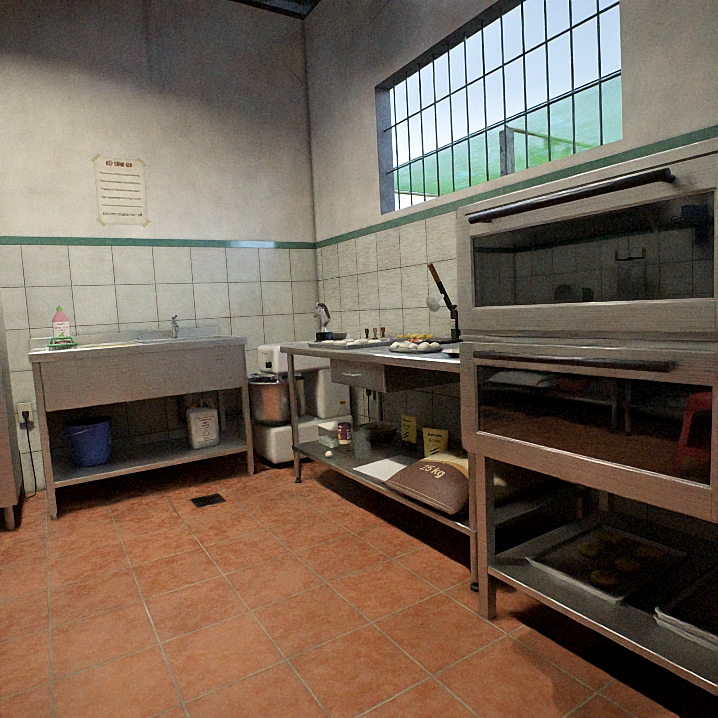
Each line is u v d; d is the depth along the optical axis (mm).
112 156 3202
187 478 3194
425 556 2042
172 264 3426
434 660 1432
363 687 1342
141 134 3285
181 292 3468
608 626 1253
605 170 1117
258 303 3766
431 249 2839
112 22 3153
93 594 1869
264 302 3791
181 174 3433
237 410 3724
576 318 1179
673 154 994
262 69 3692
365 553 2095
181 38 3380
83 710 1297
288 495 2811
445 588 1801
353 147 3424
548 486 2119
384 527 2336
